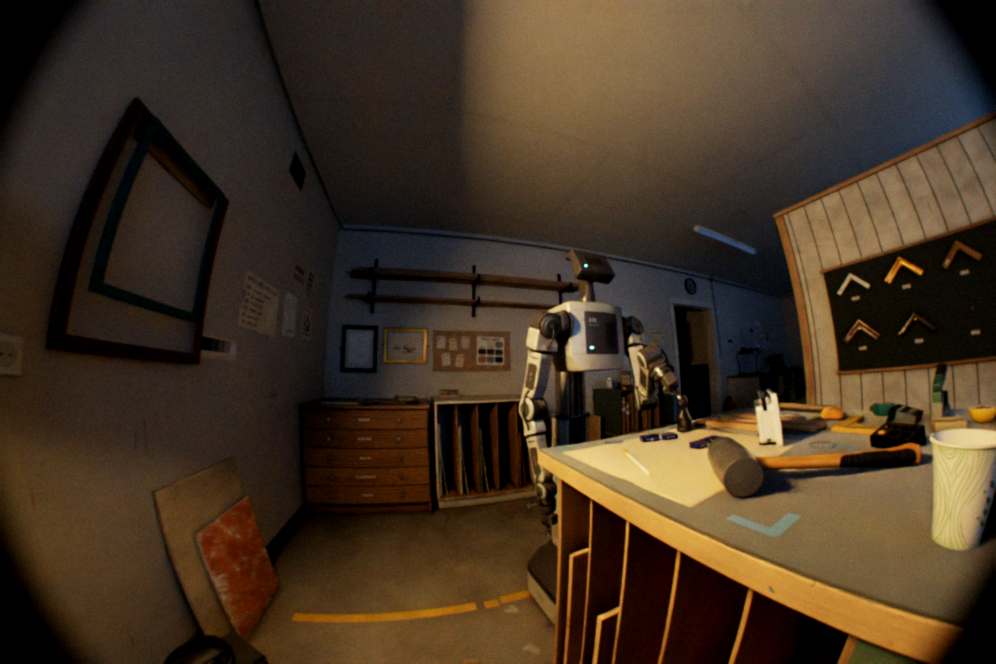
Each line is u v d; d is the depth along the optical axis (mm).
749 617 208
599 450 681
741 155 1628
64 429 246
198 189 691
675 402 3670
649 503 363
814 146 1317
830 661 206
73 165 225
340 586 1017
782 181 1792
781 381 3901
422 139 1698
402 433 1983
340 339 2536
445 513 1958
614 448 687
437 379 2765
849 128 1042
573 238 3262
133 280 480
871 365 887
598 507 579
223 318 960
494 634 826
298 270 1762
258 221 1171
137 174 424
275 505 1279
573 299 3386
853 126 1012
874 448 310
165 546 472
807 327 1266
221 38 536
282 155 1278
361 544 1423
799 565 154
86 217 284
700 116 1375
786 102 1074
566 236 3214
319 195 1981
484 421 2739
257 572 805
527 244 3265
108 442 369
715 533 251
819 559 148
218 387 917
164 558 450
